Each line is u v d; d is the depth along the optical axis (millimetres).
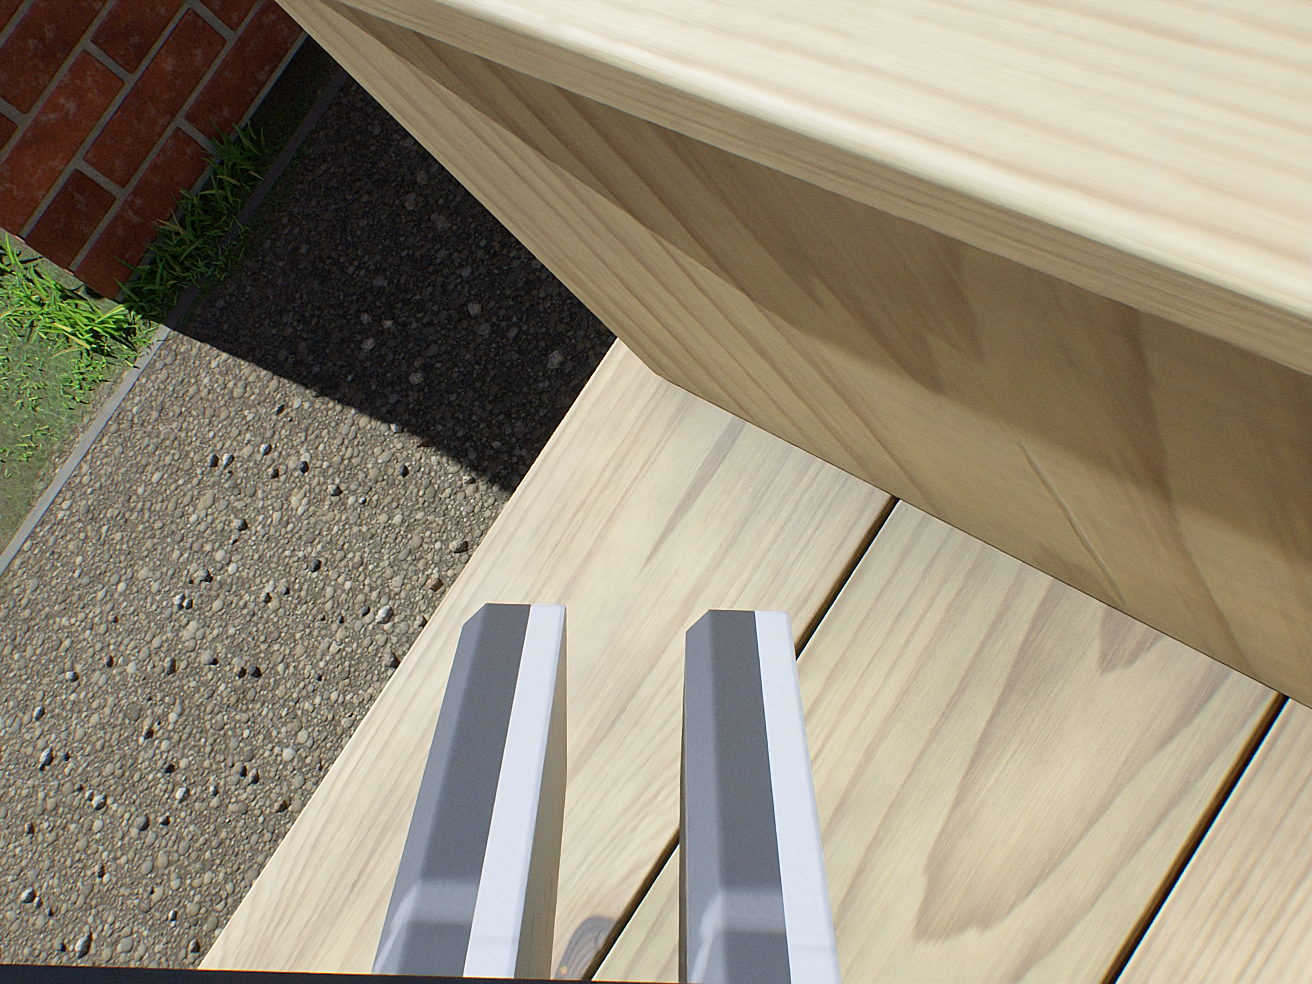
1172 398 229
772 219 266
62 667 1764
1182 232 156
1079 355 236
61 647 1776
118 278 1935
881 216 233
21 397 1973
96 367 1931
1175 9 166
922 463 368
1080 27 170
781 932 102
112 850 1632
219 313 1868
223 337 1849
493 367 1647
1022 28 173
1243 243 153
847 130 179
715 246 303
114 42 1806
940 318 260
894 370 307
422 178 1793
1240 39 161
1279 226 152
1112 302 210
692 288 346
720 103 192
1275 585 285
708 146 251
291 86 1966
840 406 364
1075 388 251
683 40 195
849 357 319
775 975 98
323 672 1596
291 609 1646
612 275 383
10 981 81
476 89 303
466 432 1630
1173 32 165
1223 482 250
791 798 116
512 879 106
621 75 203
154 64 1853
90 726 1711
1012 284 226
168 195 1937
